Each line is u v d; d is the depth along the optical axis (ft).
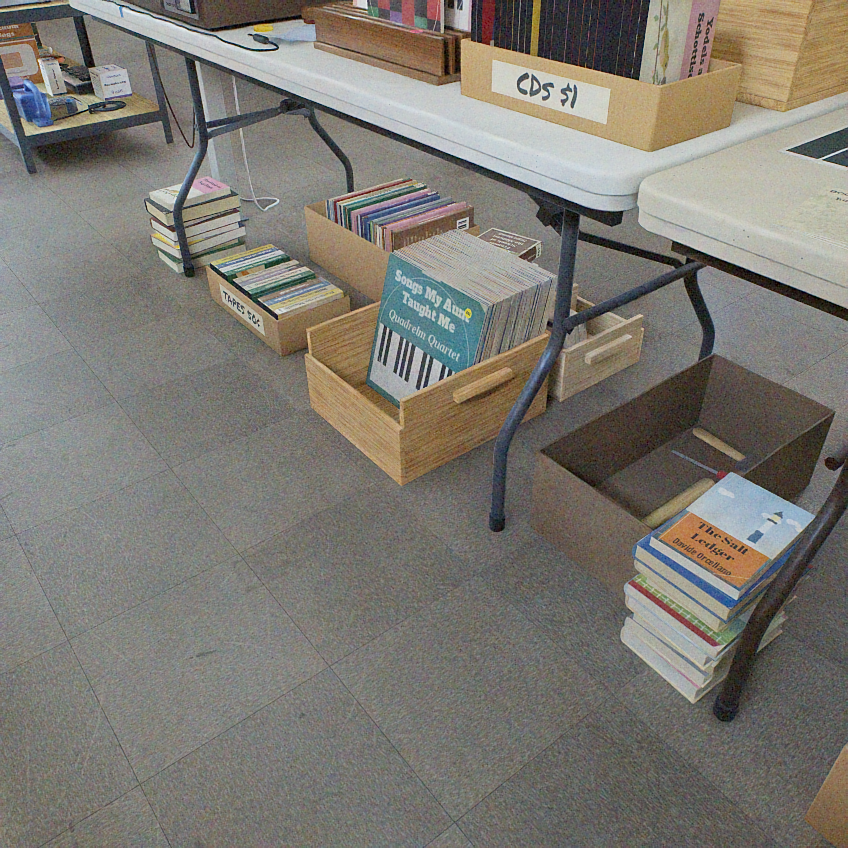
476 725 3.692
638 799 3.395
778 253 2.275
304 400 5.855
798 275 2.263
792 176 2.631
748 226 2.326
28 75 11.786
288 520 4.826
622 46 2.814
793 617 4.163
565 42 3.010
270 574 4.474
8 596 4.378
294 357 6.343
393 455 4.980
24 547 4.682
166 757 3.591
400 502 4.938
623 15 2.763
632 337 5.977
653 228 2.612
